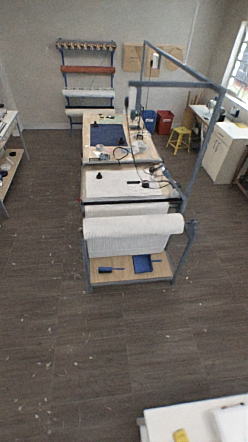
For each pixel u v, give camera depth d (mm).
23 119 4937
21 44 3983
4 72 4192
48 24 3829
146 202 1994
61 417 1583
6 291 2246
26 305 2152
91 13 3791
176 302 2243
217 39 4275
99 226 1587
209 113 4201
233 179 3582
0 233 2796
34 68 4269
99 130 3109
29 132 4963
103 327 2038
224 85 4257
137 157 2616
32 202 3251
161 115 5164
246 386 1764
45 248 2658
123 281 2225
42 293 2247
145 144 2873
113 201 1952
